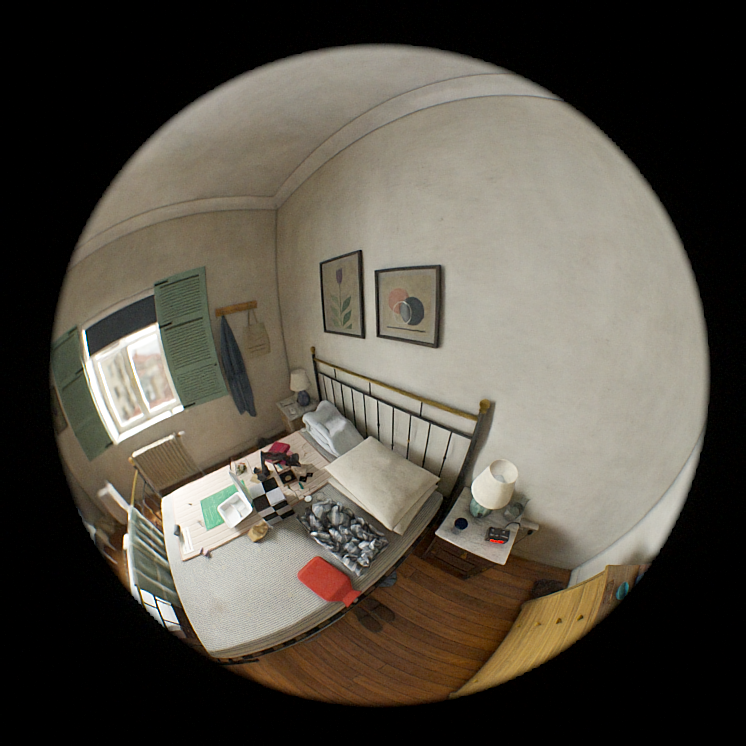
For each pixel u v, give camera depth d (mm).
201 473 1512
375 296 1018
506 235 498
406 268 832
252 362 1957
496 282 607
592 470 435
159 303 887
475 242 595
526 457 705
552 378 558
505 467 755
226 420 1808
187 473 1290
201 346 1351
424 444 1155
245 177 789
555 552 550
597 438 422
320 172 932
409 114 347
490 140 273
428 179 569
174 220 663
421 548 1090
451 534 732
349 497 1020
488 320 687
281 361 2256
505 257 541
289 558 640
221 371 1569
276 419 2371
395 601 677
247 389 1890
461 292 724
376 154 627
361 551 674
